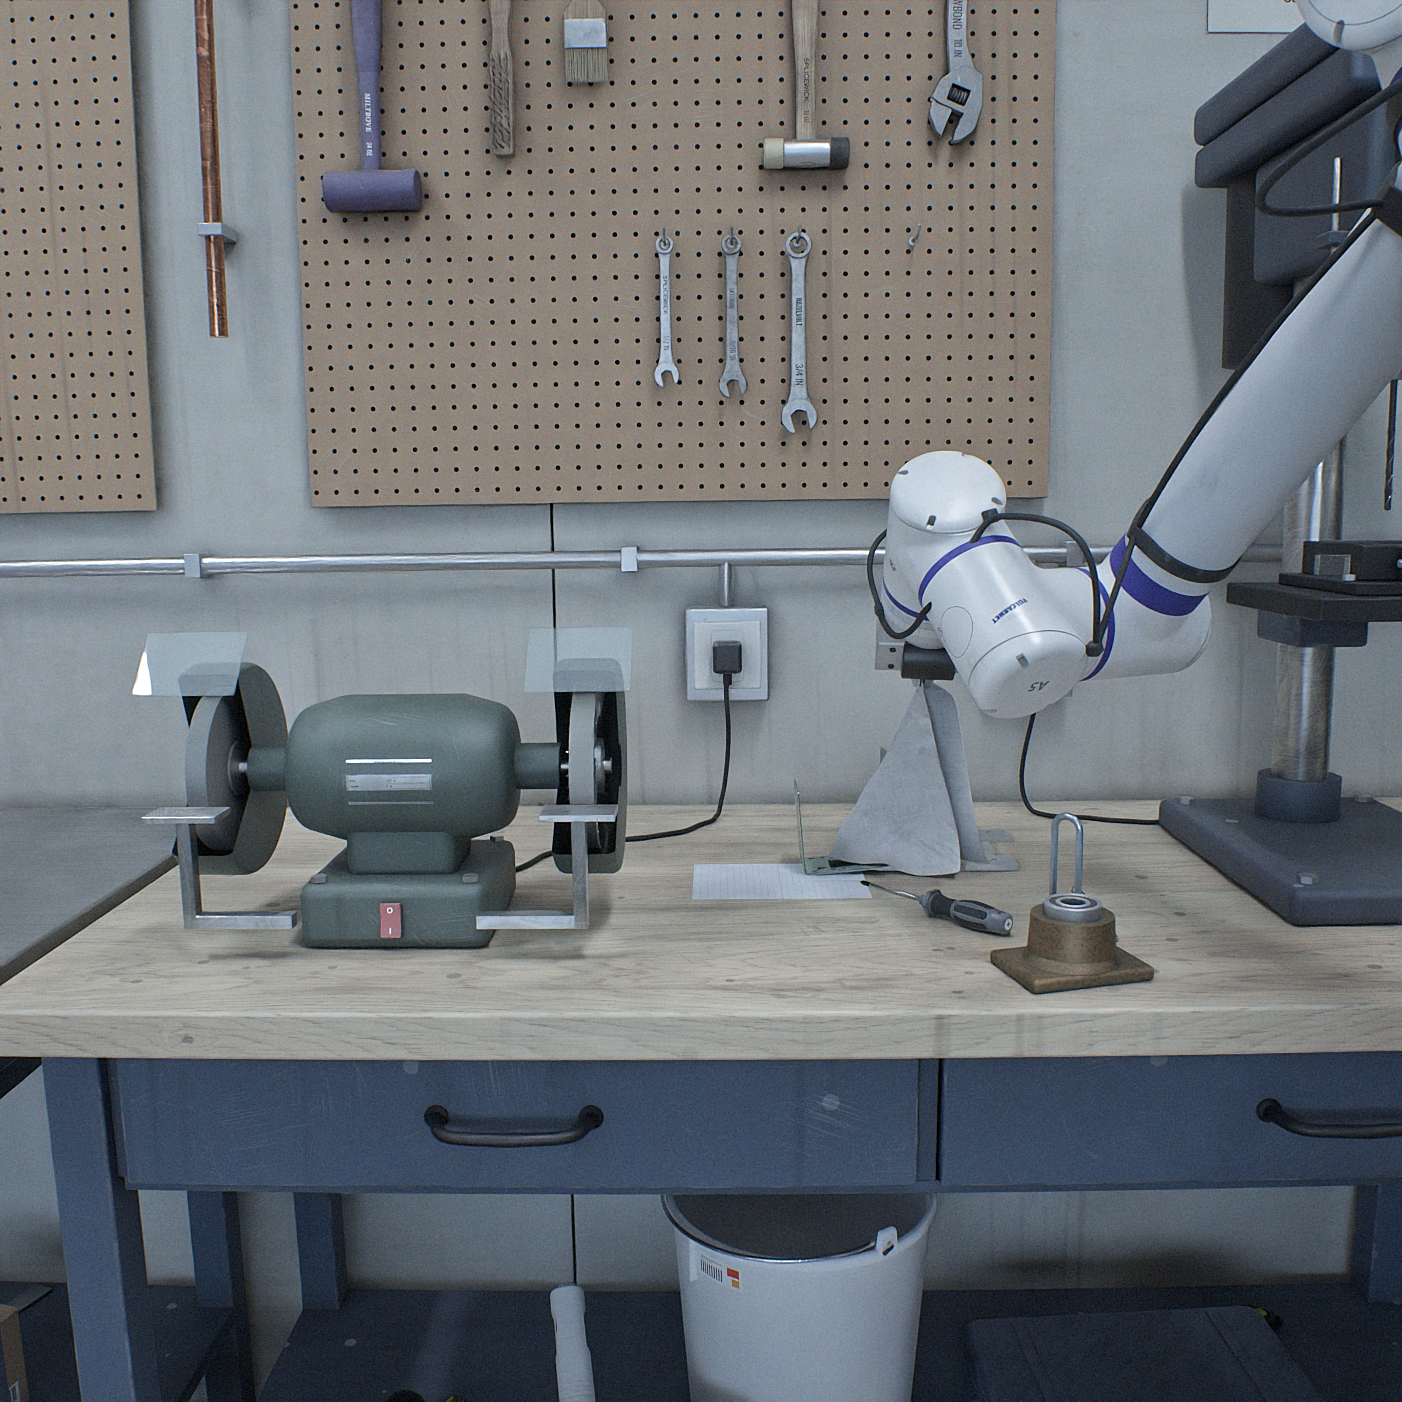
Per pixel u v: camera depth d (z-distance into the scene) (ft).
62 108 5.107
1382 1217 5.476
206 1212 5.580
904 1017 3.269
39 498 5.341
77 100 5.101
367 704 3.836
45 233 5.181
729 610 5.281
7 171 5.147
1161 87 5.087
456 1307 5.653
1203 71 5.074
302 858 4.764
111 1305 3.601
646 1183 3.509
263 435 5.365
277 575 5.451
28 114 5.113
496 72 4.970
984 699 3.478
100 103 5.102
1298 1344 5.275
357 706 3.827
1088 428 5.292
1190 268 5.189
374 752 3.731
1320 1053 3.417
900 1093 3.456
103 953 3.752
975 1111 3.459
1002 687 3.436
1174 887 4.262
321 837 5.065
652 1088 3.468
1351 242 2.783
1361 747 5.463
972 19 4.991
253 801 3.923
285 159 5.199
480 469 5.289
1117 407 5.277
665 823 5.224
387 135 5.101
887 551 3.870
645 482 5.283
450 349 5.220
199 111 5.028
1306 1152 3.459
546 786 3.900
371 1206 5.869
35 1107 5.834
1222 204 5.149
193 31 5.131
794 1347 4.469
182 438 5.374
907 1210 5.071
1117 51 5.071
